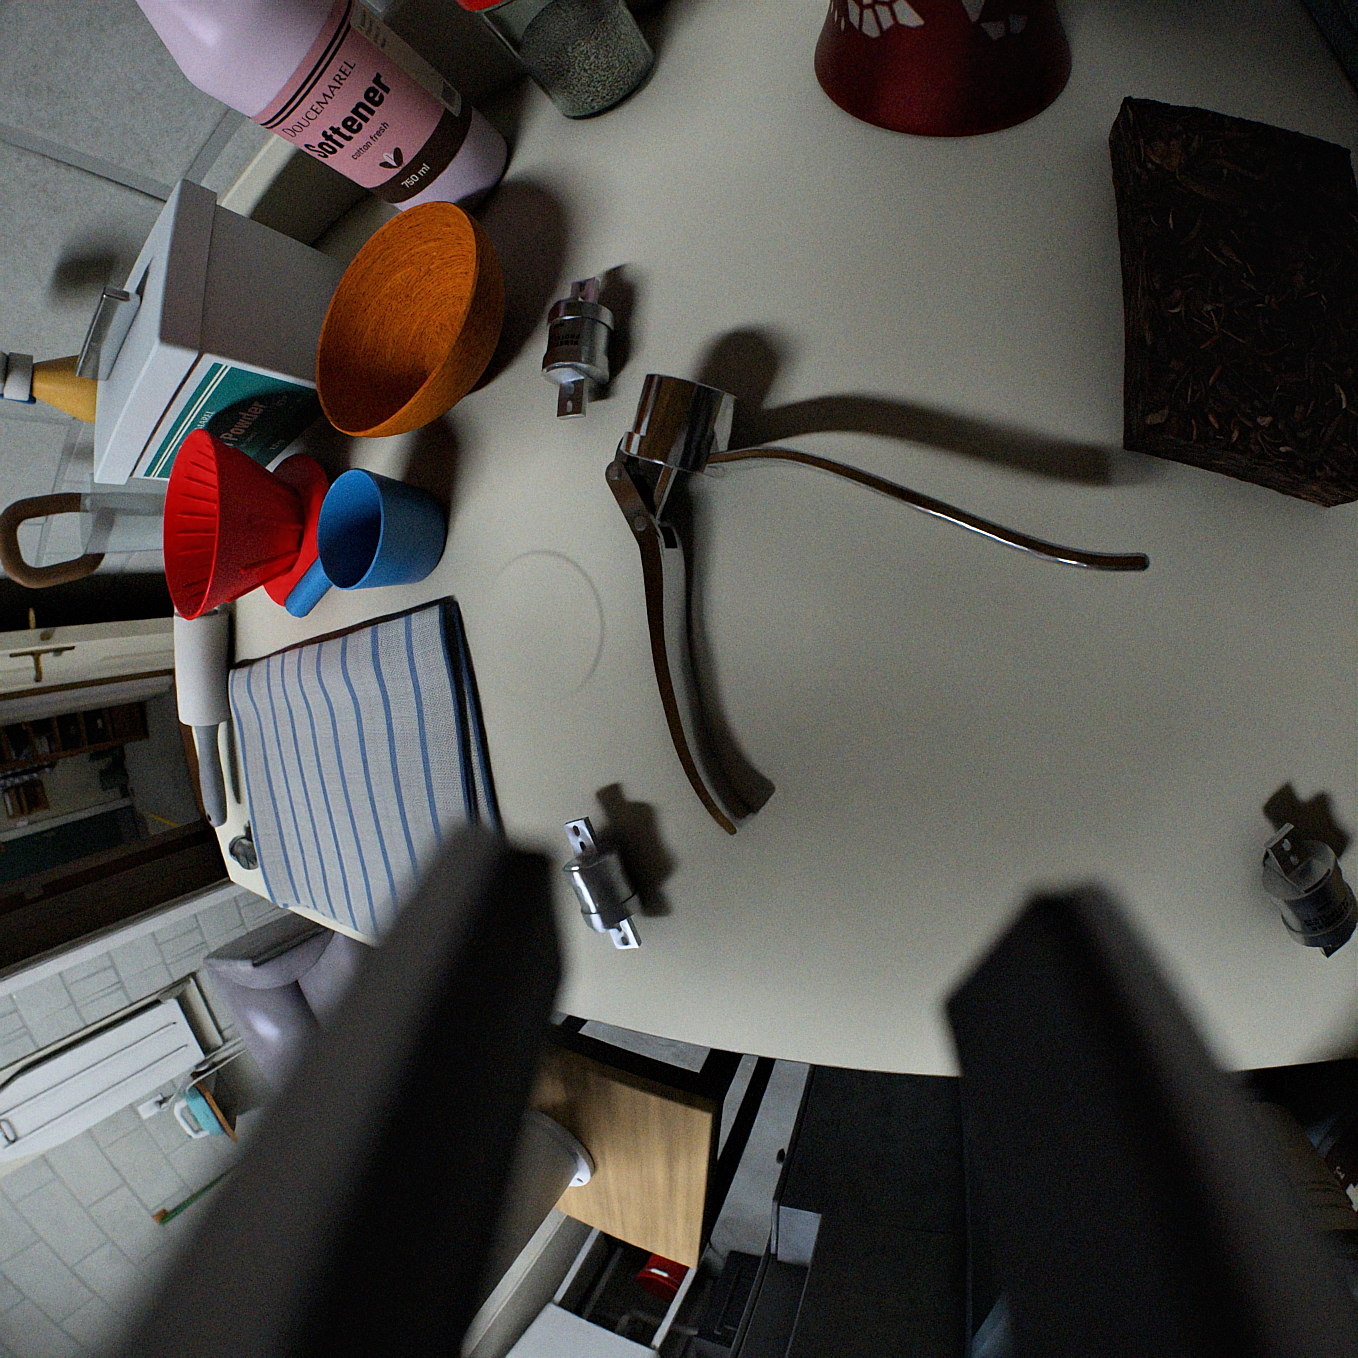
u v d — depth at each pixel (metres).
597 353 0.176
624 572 0.212
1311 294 0.064
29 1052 0.937
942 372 0.144
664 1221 0.412
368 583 0.226
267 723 0.365
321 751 0.330
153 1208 1.134
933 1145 0.676
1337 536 0.090
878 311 0.148
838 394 0.162
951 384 0.144
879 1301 0.439
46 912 1.792
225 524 0.207
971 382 0.141
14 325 0.198
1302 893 0.098
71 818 3.586
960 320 0.136
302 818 0.365
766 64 0.129
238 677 0.366
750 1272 1.429
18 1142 0.771
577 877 0.217
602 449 0.205
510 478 0.227
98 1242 0.892
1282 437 0.084
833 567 0.177
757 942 0.219
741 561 0.191
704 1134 0.357
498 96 0.181
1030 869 0.164
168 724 2.937
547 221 0.190
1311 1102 0.152
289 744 0.352
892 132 0.122
